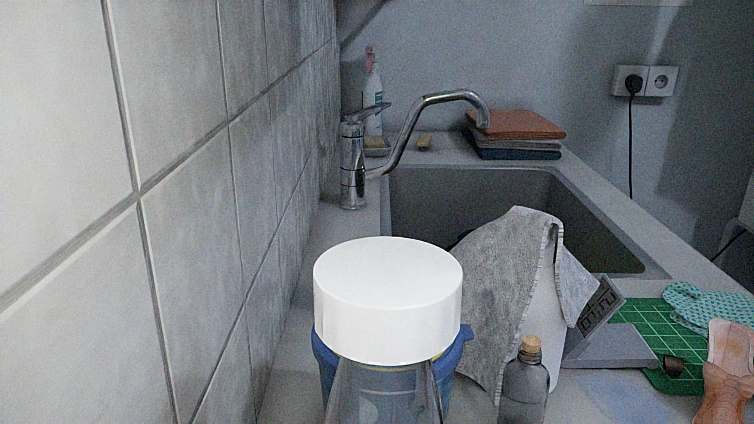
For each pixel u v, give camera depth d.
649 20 1.444
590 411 0.497
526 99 1.527
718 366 0.478
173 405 0.278
